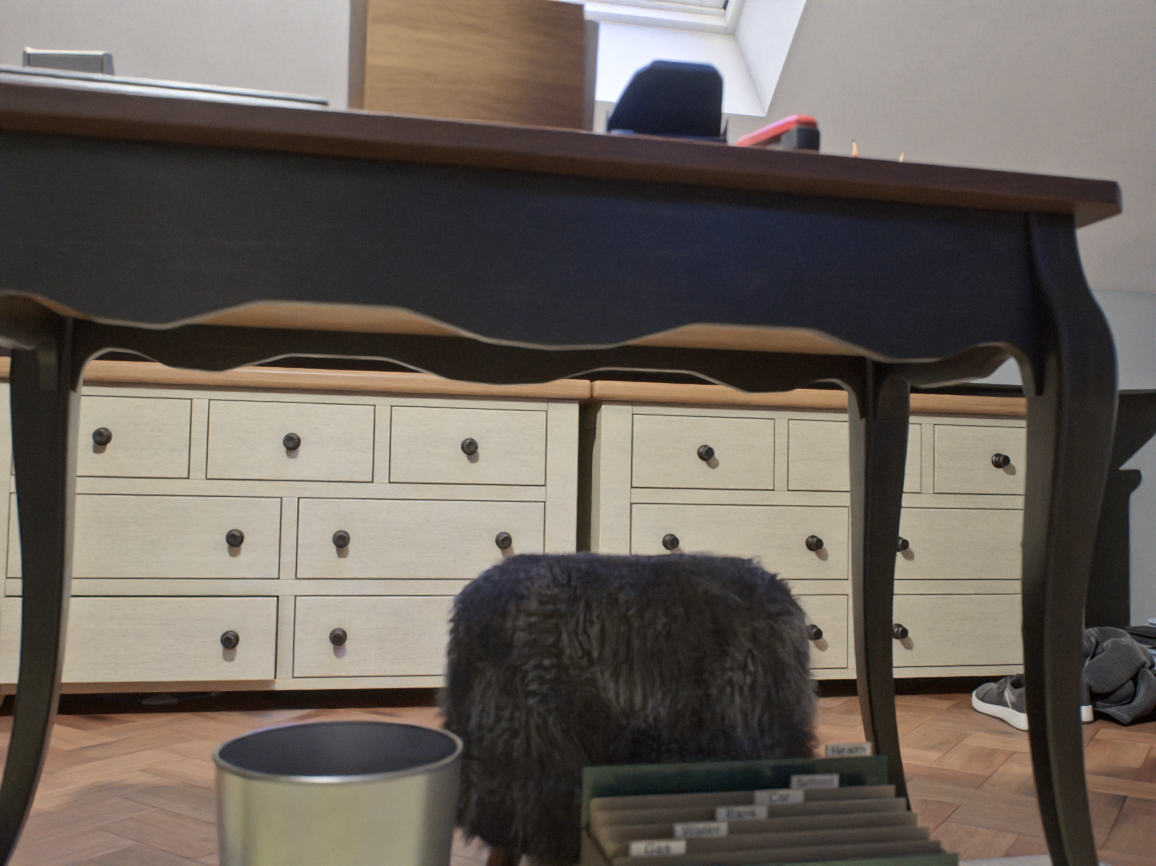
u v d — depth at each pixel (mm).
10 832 1187
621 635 1147
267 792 861
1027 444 1075
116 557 2311
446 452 2471
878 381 1413
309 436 2409
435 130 893
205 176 901
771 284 1003
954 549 2730
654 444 2577
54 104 831
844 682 2913
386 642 2422
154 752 2017
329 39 2071
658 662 1144
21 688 1188
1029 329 1058
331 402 2426
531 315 954
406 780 883
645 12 2481
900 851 1000
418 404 2467
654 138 933
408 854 888
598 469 2572
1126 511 3177
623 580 1192
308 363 2807
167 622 2299
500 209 952
